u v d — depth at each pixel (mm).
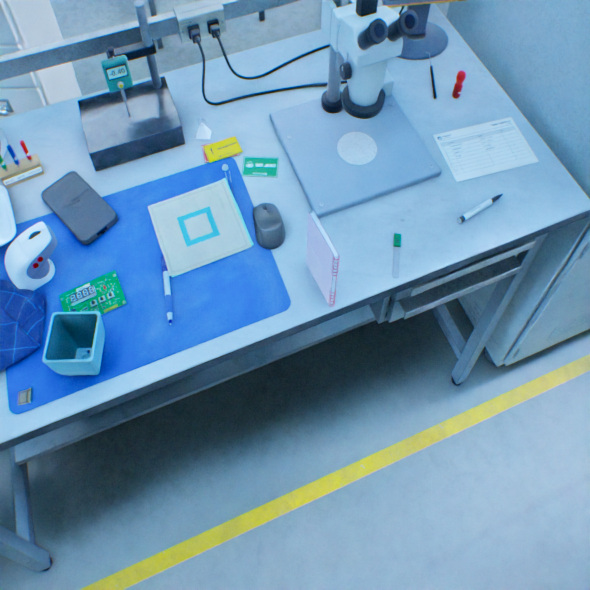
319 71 1417
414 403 1937
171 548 1704
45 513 1756
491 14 1452
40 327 1038
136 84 1311
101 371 1003
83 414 979
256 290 1088
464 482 1803
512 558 1690
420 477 1811
